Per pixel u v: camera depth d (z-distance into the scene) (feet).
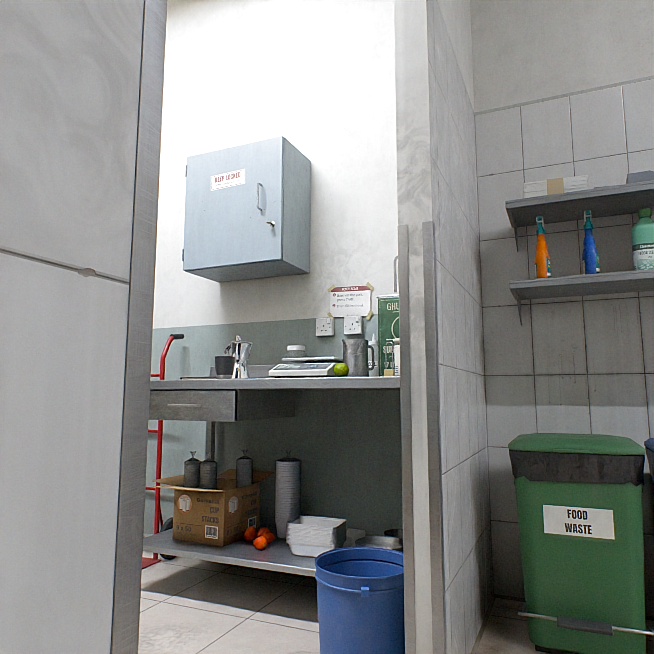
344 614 4.944
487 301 7.715
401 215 5.091
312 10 9.595
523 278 7.553
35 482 1.151
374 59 8.958
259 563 6.559
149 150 1.525
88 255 1.314
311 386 6.498
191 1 10.832
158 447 8.935
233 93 10.095
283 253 8.090
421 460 4.728
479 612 6.145
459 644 5.046
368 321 8.421
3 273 1.111
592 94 7.483
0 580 1.070
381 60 8.902
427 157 5.057
